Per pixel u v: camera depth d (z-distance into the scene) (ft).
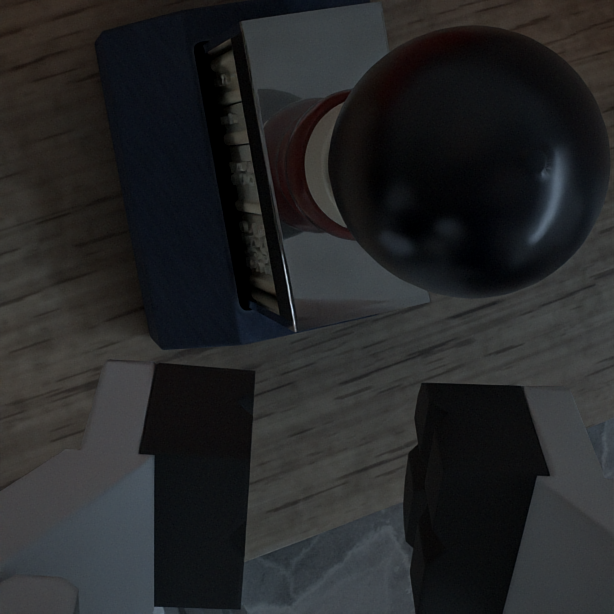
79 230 0.705
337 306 0.543
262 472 0.758
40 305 0.703
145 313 0.723
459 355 0.788
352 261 0.542
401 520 3.674
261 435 0.755
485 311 0.790
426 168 0.340
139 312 0.722
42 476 0.287
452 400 0.340
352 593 3.658
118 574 0.303
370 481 0.781
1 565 0.251
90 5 0.689
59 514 0.272
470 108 0.337
